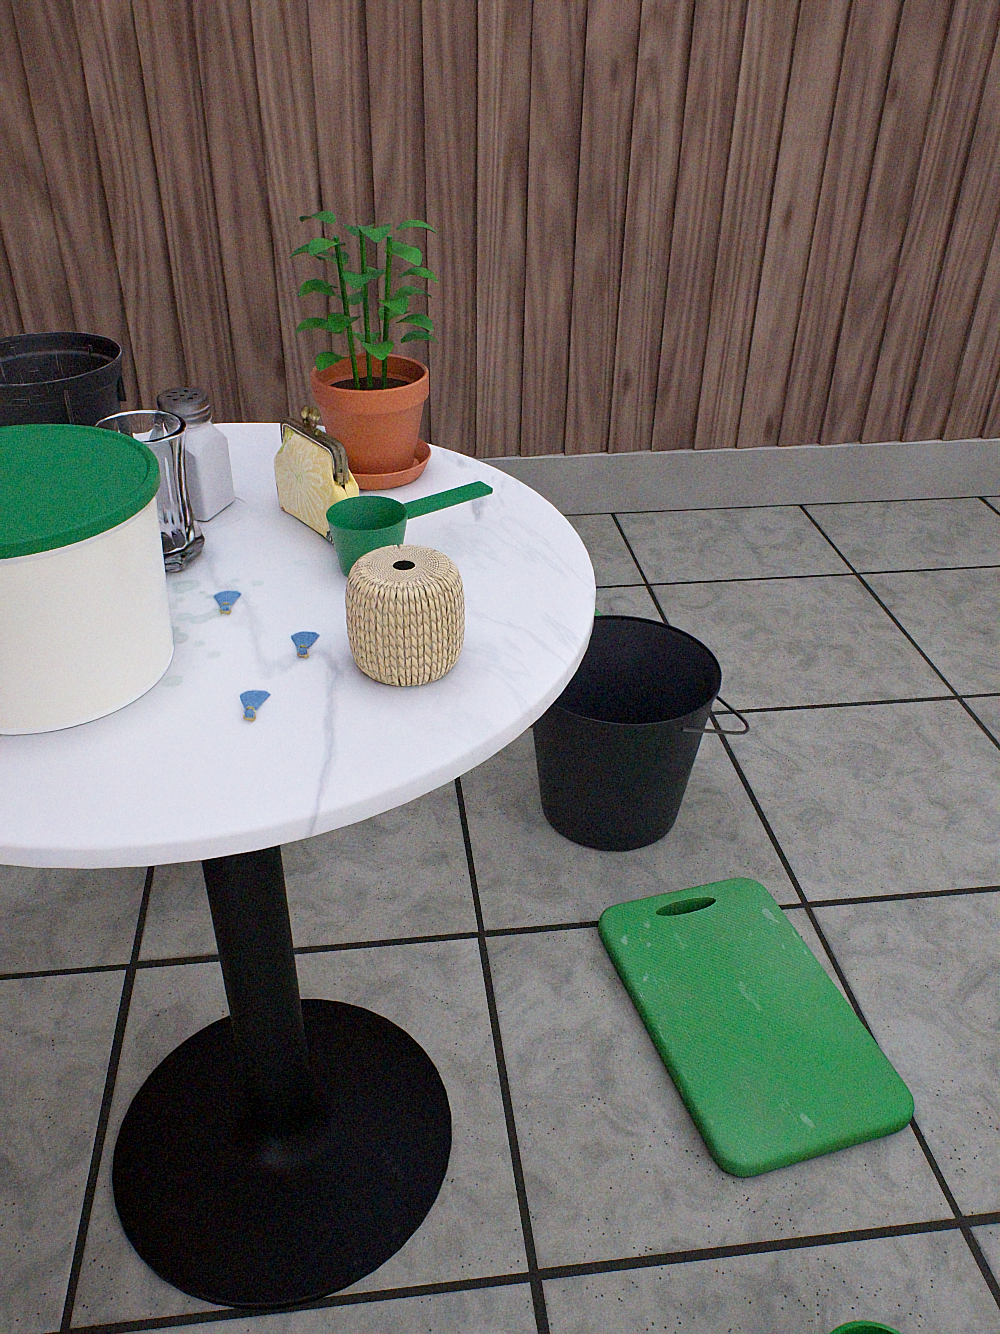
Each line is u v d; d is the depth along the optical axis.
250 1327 1.056
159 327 2.195
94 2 1.878
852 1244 1.132
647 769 1.498
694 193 2.181
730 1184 1.184
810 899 1.538
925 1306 1.081
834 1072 1.268
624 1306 1.077
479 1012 1.369
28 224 2.058
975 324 2.408
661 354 2.354
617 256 2.237
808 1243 1.133
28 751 0.635
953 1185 1.187
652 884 1.557
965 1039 1.344
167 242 2.113
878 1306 1.080
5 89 1.934
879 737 1.852
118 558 0.623
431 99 2.025
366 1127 1.213
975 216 2.281
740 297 2.314
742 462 2.521
